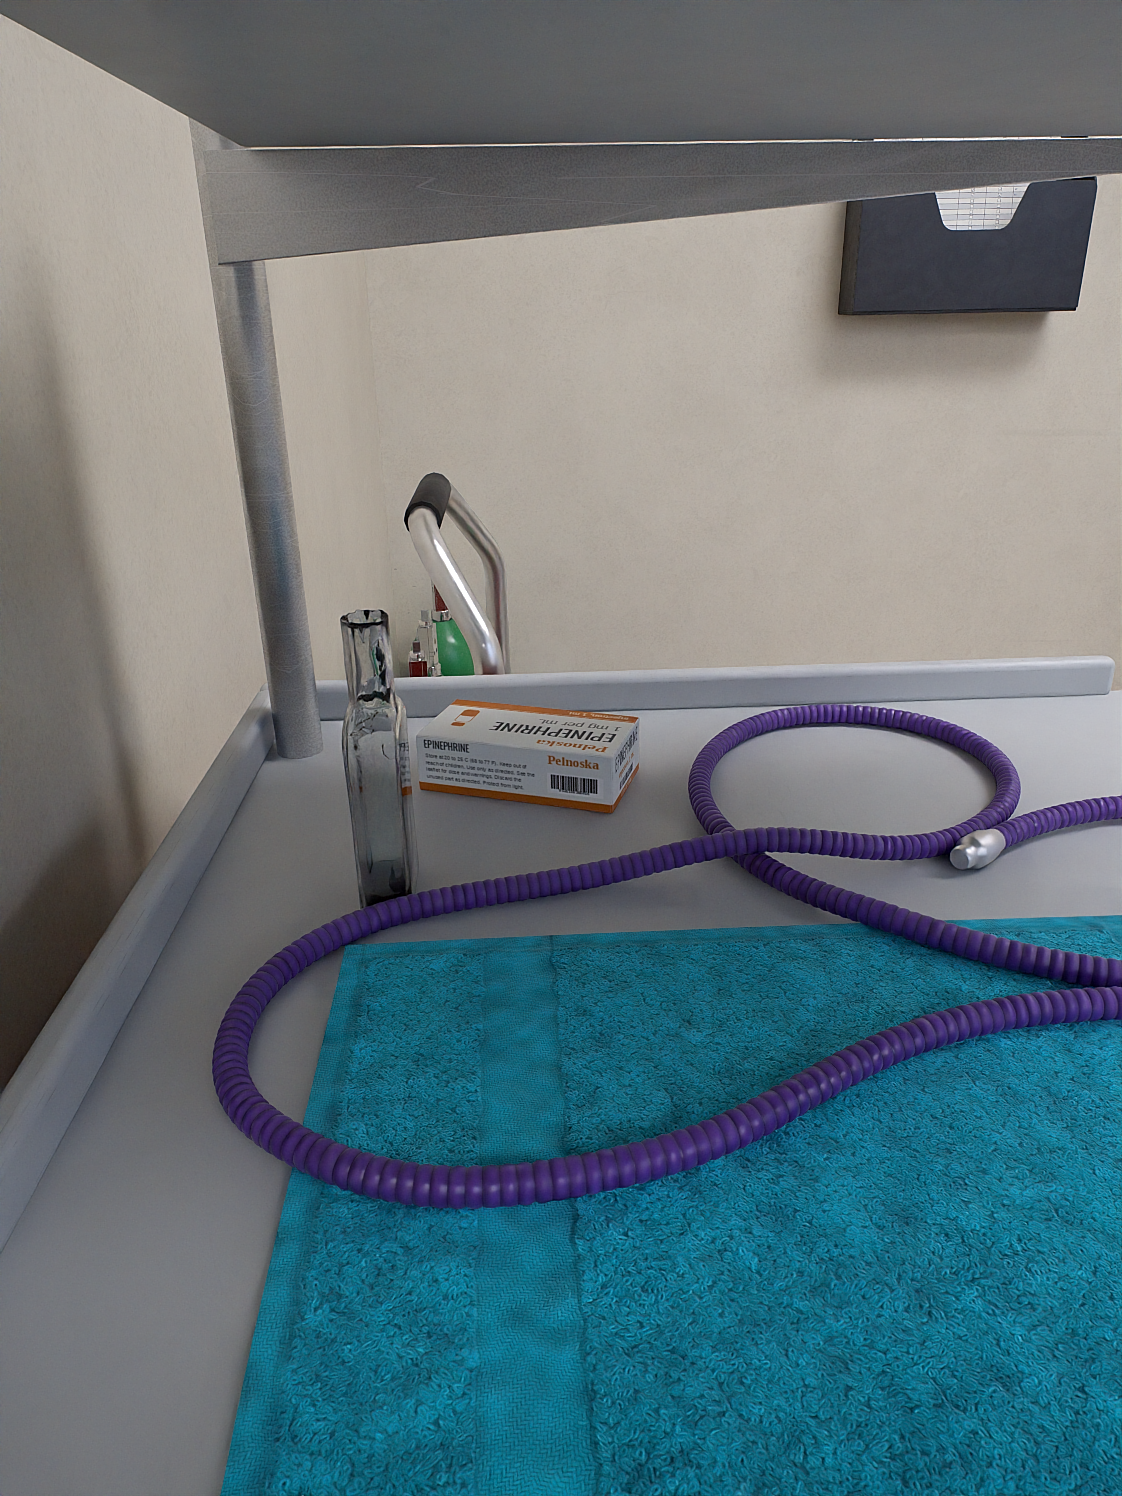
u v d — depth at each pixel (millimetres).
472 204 455
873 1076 320
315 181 449
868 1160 289
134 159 605
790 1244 264
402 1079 322
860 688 615
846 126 412
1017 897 420
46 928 463
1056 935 387
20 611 449
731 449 1674
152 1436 226
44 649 470
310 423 1095
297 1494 211
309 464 1083
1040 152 457
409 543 1710
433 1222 272
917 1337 240
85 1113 317
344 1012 353
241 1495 211
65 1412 232
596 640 1792
